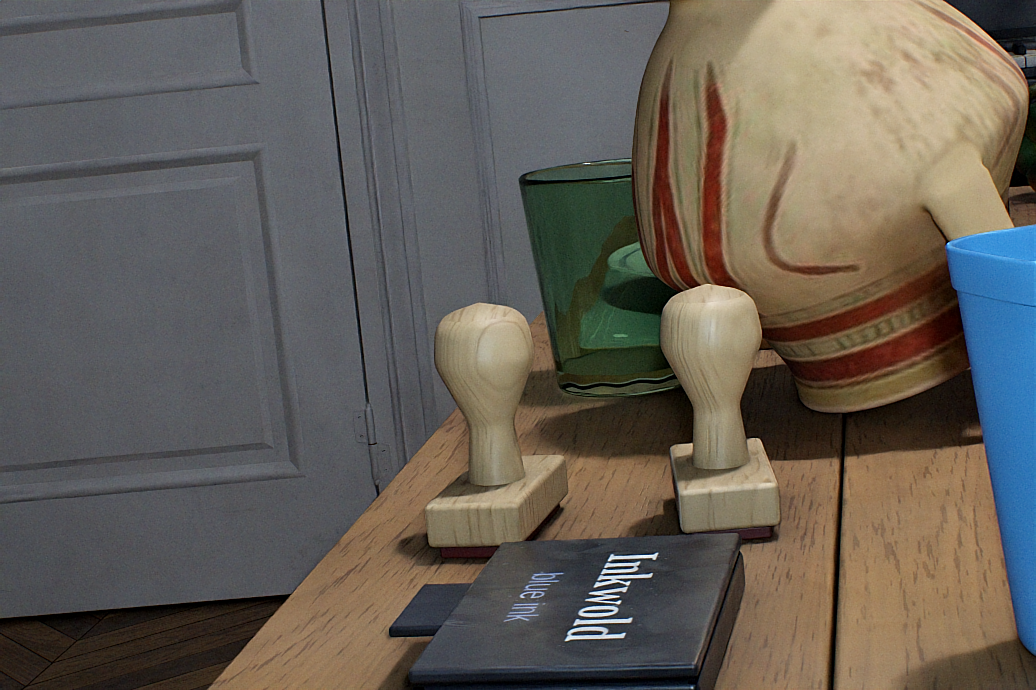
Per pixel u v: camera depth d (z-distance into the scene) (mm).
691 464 628
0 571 3194
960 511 613
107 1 3025
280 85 3040
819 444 712
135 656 2979
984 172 683
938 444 696
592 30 2950
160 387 3134
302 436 3138
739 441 621
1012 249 490
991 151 692
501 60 2981
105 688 2848
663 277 738
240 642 2996
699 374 612
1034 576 466
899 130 680
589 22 2948
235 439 3146
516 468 630
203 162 3071
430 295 3074
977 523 598
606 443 746
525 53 2973
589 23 2949
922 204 681
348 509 3158
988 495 627
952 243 477
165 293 3107
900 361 726
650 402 809
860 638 509
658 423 770
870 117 681
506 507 605
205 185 3076
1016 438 460
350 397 3125
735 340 607
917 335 721
